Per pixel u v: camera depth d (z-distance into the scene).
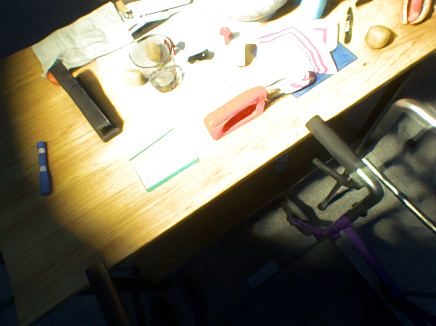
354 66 0.656
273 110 0.637
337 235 0.782
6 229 0.601
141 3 0.699
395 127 1.443
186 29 0.760
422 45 0.655
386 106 0.952
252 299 0.713
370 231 1.270
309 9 0.673
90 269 0.480
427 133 1.412
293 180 1.140
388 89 0.899
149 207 0.583
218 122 0.563
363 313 0.676
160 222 0.569
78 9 1.775
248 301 0.712
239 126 0.626
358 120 1.481
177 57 0.727
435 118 0.532
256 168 0.591
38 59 0.779
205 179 0.592
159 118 0.662
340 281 0.706
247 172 0.588
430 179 1.327
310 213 1.329
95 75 0.736
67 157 0.652
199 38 0.743
